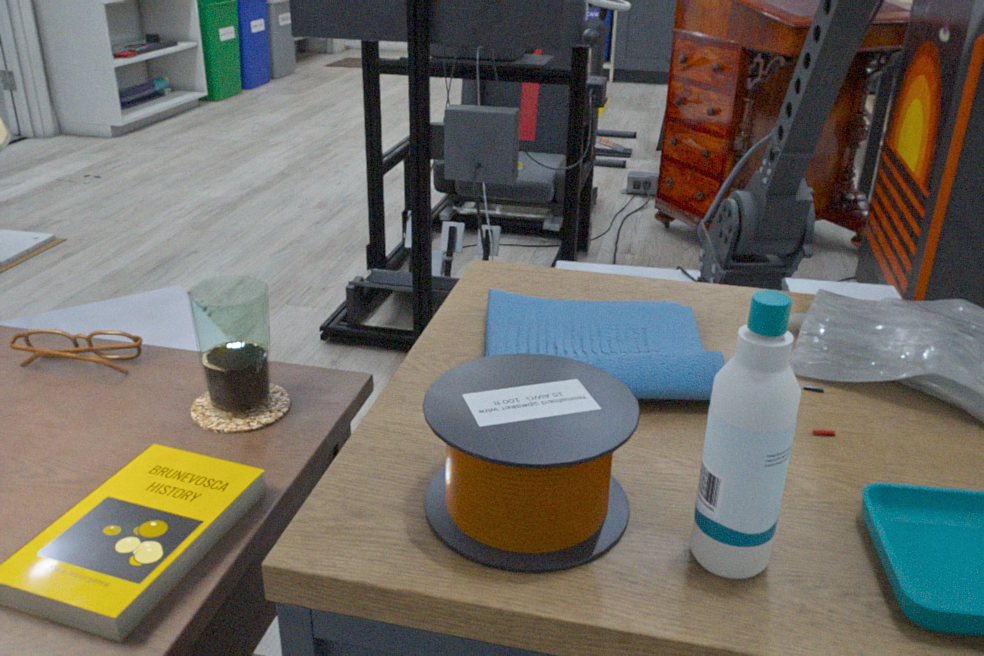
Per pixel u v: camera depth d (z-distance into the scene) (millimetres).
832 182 2947
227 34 4958
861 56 2783
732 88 2636
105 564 621
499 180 1980
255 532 691
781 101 2718
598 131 4365
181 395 879
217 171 3702
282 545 418
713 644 366
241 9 5102
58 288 2566
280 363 943
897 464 488
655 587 396
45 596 593
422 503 449
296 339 2292
